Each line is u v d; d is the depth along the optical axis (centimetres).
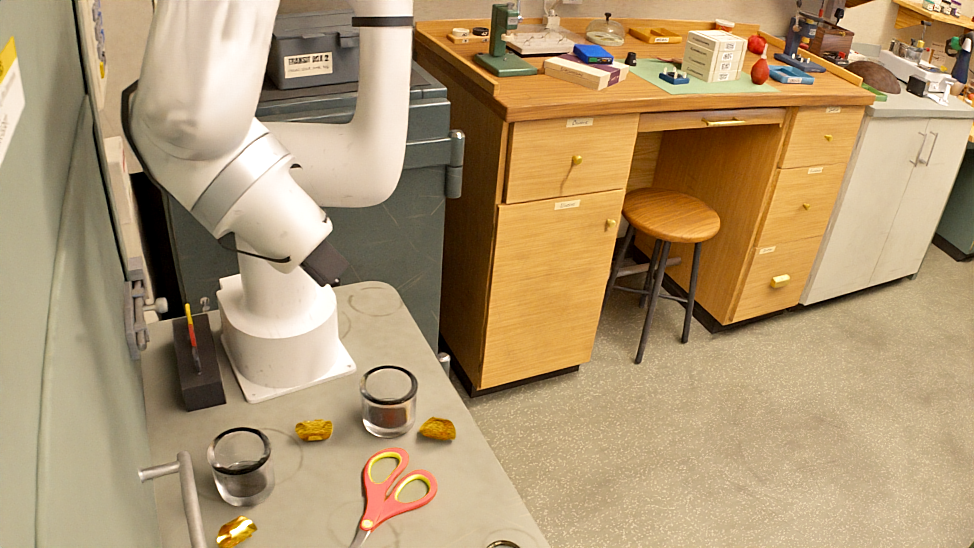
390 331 86.0
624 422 210.8
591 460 197.7
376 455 68.9
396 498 65.0
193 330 78.3
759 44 216.9
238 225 44.5
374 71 59.2
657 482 192.1
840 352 245.9
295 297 72.2
